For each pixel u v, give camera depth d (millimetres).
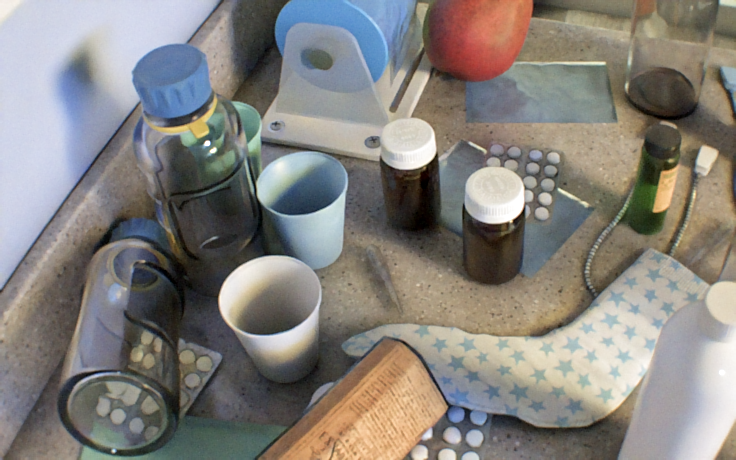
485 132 814
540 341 627
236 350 649
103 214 678
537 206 739
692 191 735
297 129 822
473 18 793
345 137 809
